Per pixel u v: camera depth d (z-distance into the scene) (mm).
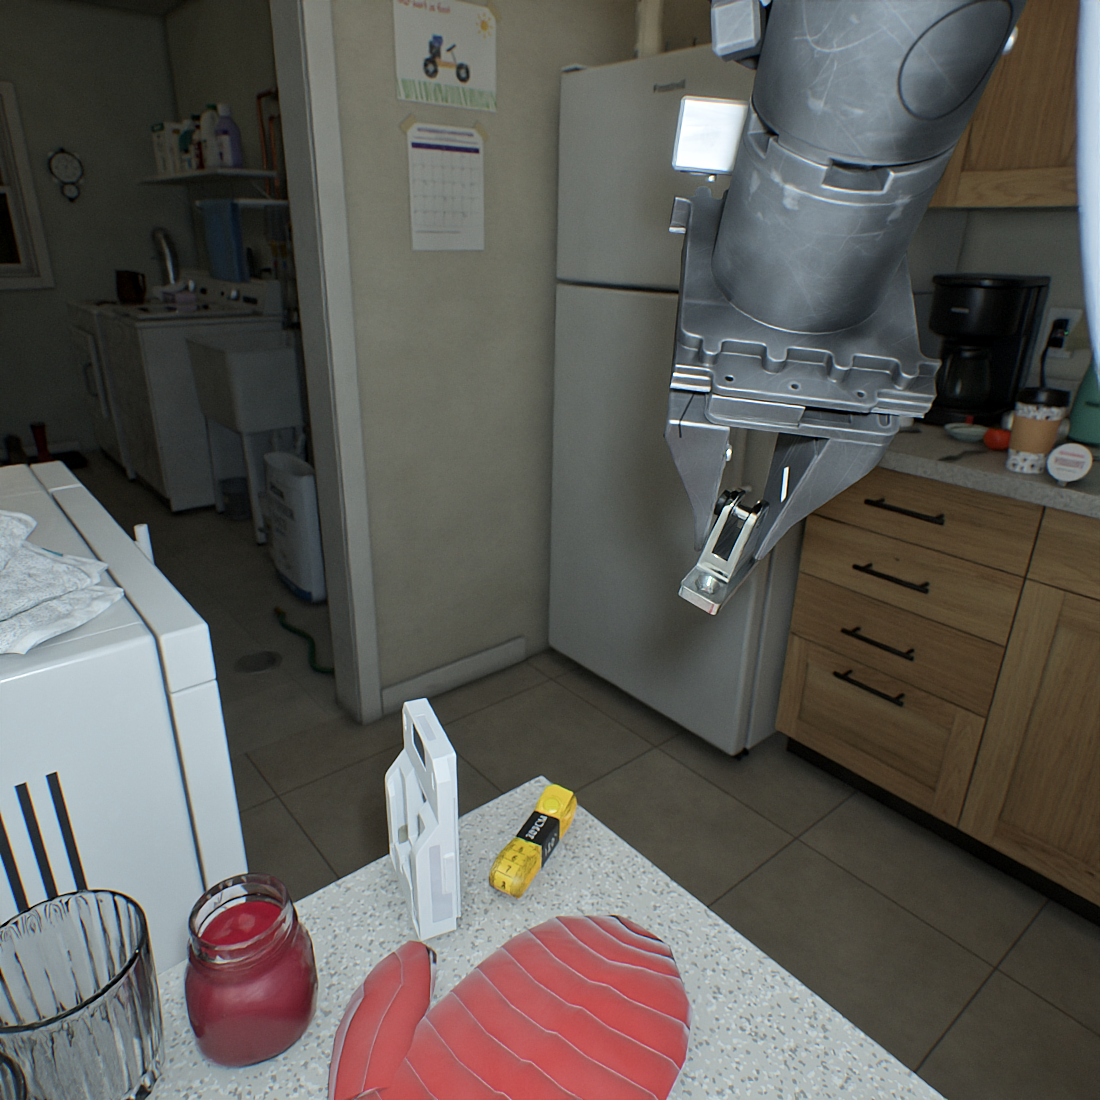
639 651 2209
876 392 239
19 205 4323
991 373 1891
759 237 226
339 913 505
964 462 1549
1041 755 1561
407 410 2035
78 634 487
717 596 303
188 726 520
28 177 4269
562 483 2305
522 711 2315
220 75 4030
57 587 506
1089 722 1478
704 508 293
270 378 3291
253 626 2783
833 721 1930
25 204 4297
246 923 421
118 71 4393
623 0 2080
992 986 1487
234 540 3544
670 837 1841
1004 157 1625
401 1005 420
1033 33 1539
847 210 207
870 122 187
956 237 1952
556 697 2388
